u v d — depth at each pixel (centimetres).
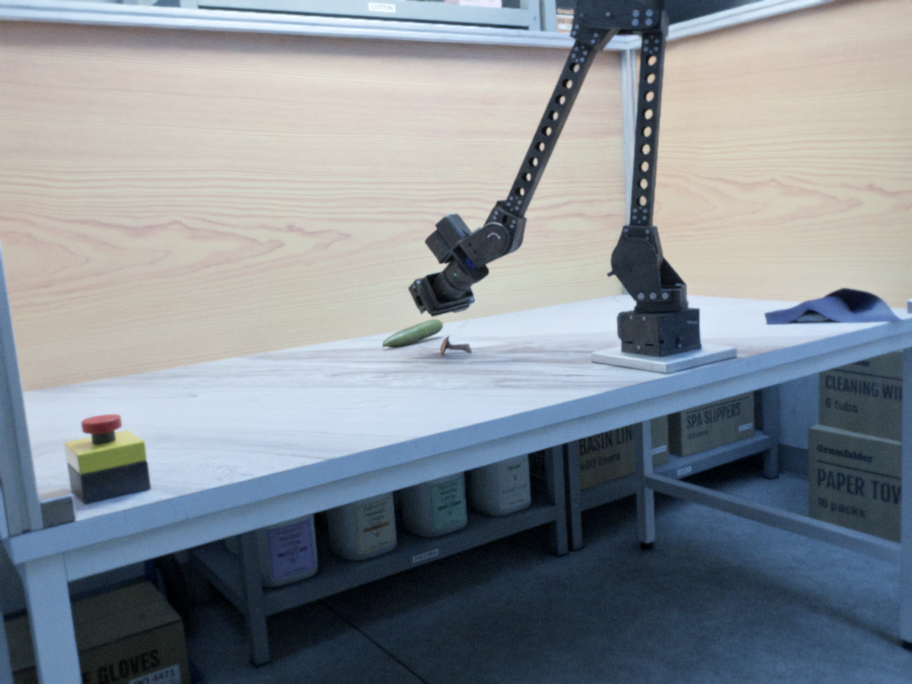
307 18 176.3
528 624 208.5
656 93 136.3
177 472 99.6
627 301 222.5
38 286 155.5
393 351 171.5
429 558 221.1
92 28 156.7
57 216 156.2
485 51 205.1
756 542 246.4
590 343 164.9
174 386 151.2
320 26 178.8
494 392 129.1
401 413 120.2
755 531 254.2
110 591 223.4
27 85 151.6
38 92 152.7
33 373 156.3
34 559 83.7
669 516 270.3
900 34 172.5
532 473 267.6
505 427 114.8
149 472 100.3
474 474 240.7
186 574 234.1
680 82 218.1
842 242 188.9
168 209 167.1
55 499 84.3
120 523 87.9
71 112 156.0
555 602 218.7
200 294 172.1
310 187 183.2
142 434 118.6
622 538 255.8
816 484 249.3
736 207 209.9
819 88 188.1
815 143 190.7
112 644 180.1
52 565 85.5
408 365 155.5
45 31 152.5
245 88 173.5
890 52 174.6
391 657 197.7
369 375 148.8
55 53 153.7
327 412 123.8
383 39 189.7
